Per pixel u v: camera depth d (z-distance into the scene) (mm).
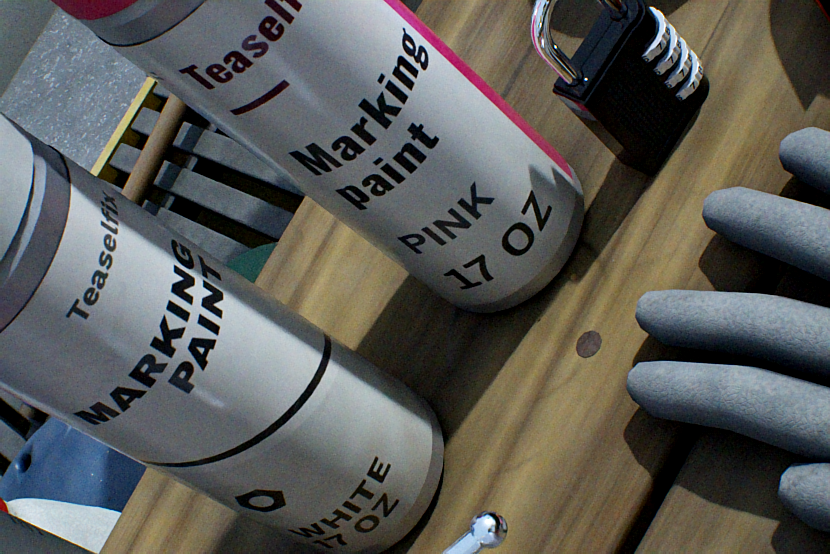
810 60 499
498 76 588
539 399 505
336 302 584
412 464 496
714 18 534
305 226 616
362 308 574
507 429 507
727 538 438
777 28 514
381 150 452
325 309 586
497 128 484
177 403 425
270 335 449
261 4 405
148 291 409
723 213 469
